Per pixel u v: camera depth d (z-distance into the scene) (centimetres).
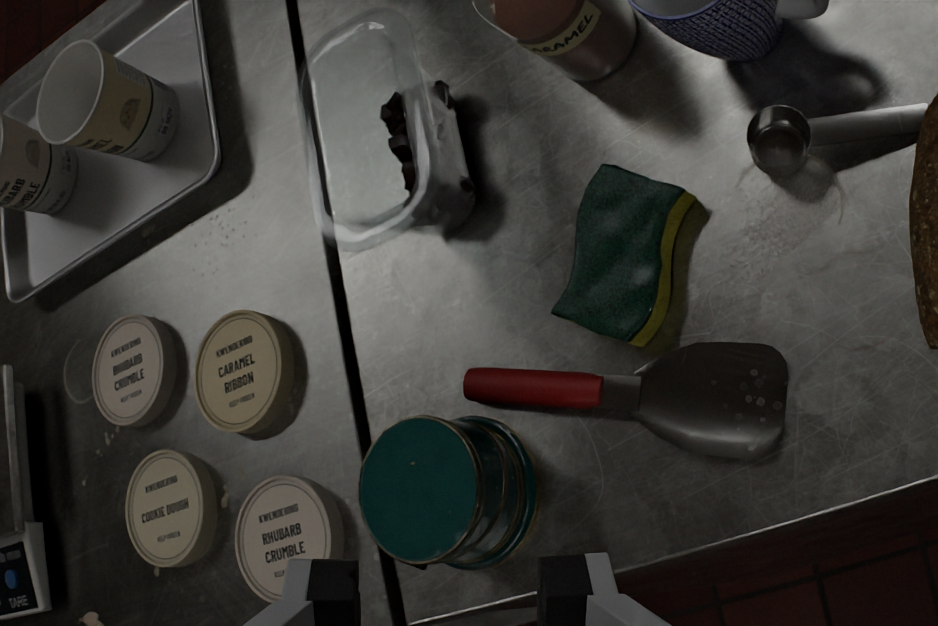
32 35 286.2
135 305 103.6
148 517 96.3
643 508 73.3
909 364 65.5
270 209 95.9
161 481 96.0
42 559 103.3
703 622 163.4
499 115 84.7
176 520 94.3
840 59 70.9
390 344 86.6
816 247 69.9
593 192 76.2
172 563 93.4
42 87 100.4
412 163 84.3
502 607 80.5
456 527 72.7
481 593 78.8
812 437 68.1
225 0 104.1
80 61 101.2
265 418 90.8
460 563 79.3
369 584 84.1
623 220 74.7
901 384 65.6
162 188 103.8
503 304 81.7
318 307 91.1
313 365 90.4
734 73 74.8
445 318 84.3
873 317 67.2
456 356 83.2
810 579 156.0
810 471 67.8
